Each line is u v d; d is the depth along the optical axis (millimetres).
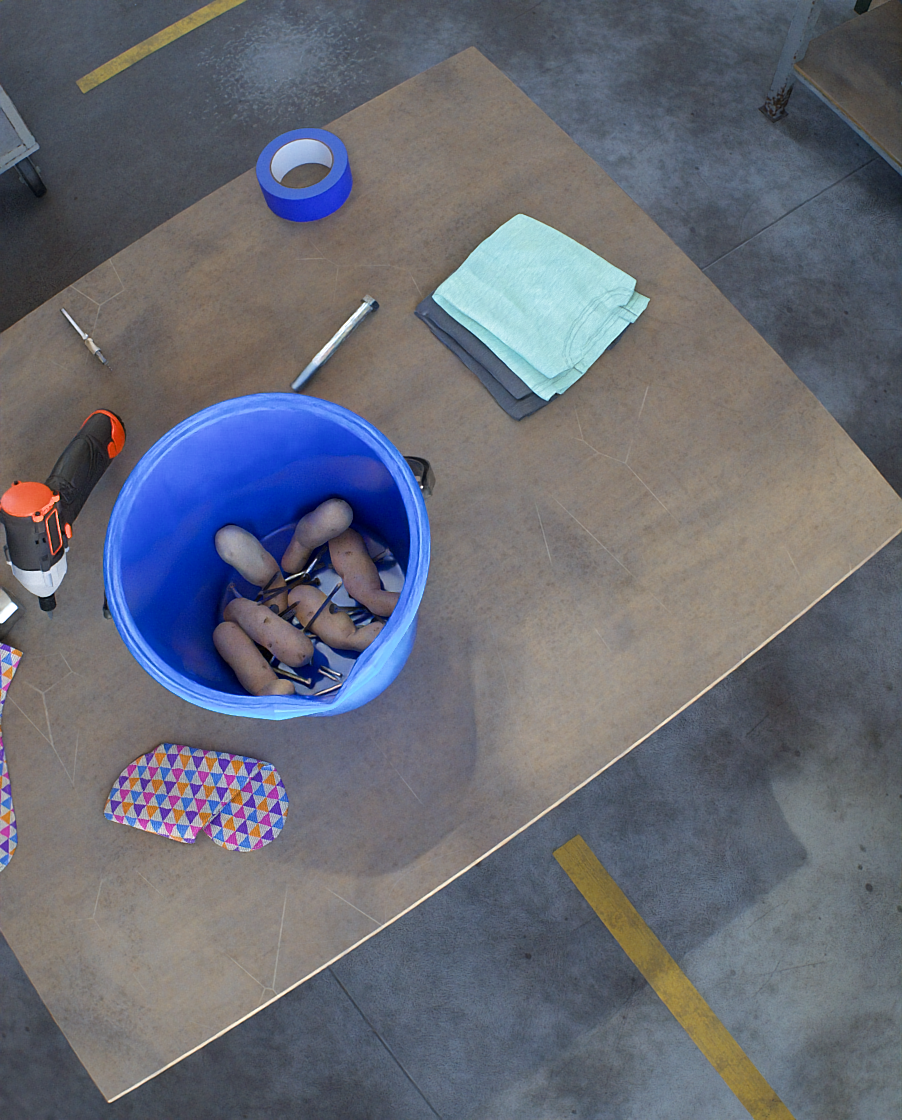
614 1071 1578
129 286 1160
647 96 2158
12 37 2327
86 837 973
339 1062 1600
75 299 1159
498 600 1030
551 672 1007
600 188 1173
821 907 1643
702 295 1125
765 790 1709
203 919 946
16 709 1015
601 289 1111
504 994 1627
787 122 2128
